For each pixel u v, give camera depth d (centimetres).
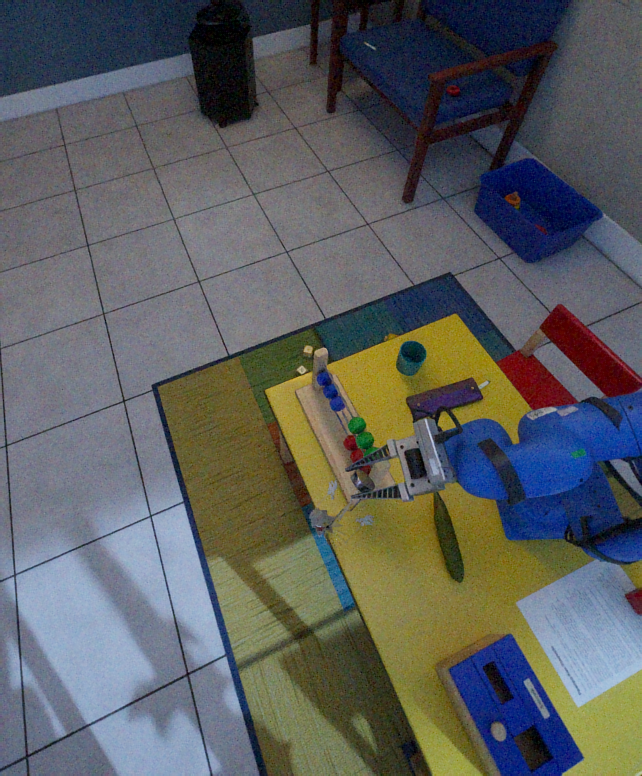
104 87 298.7
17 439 168.3
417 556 98.5
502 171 217.7
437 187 240.0
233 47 244.3
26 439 168.2
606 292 197.4
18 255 222.1
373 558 98.6
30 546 147.3
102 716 122.5
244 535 146.7
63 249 223.4
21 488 158.0
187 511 151.6
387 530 101.7
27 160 265.5
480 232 220.4
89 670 128.3
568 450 60.8
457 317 133.7
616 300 194.9
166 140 272.2
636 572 95.4
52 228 232.2
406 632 90.9
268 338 190.0
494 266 208.0
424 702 84.6
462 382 119.1
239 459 160.8
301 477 109.2
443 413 116.9
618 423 61.2
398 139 264.9
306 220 229.3
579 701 83.9
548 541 99.3
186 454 162.5
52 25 263.9
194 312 198.9
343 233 223.2
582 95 197.5
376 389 121.4
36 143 274.9
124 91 305.5
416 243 217.8
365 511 104.1
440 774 79.1
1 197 247.4
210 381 178.9
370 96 291.8
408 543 100.0
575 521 78.9
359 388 121.7
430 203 233.3
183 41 298.1
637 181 187.7
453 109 203.5
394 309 195.6
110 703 124.0
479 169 247.1
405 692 85.6
